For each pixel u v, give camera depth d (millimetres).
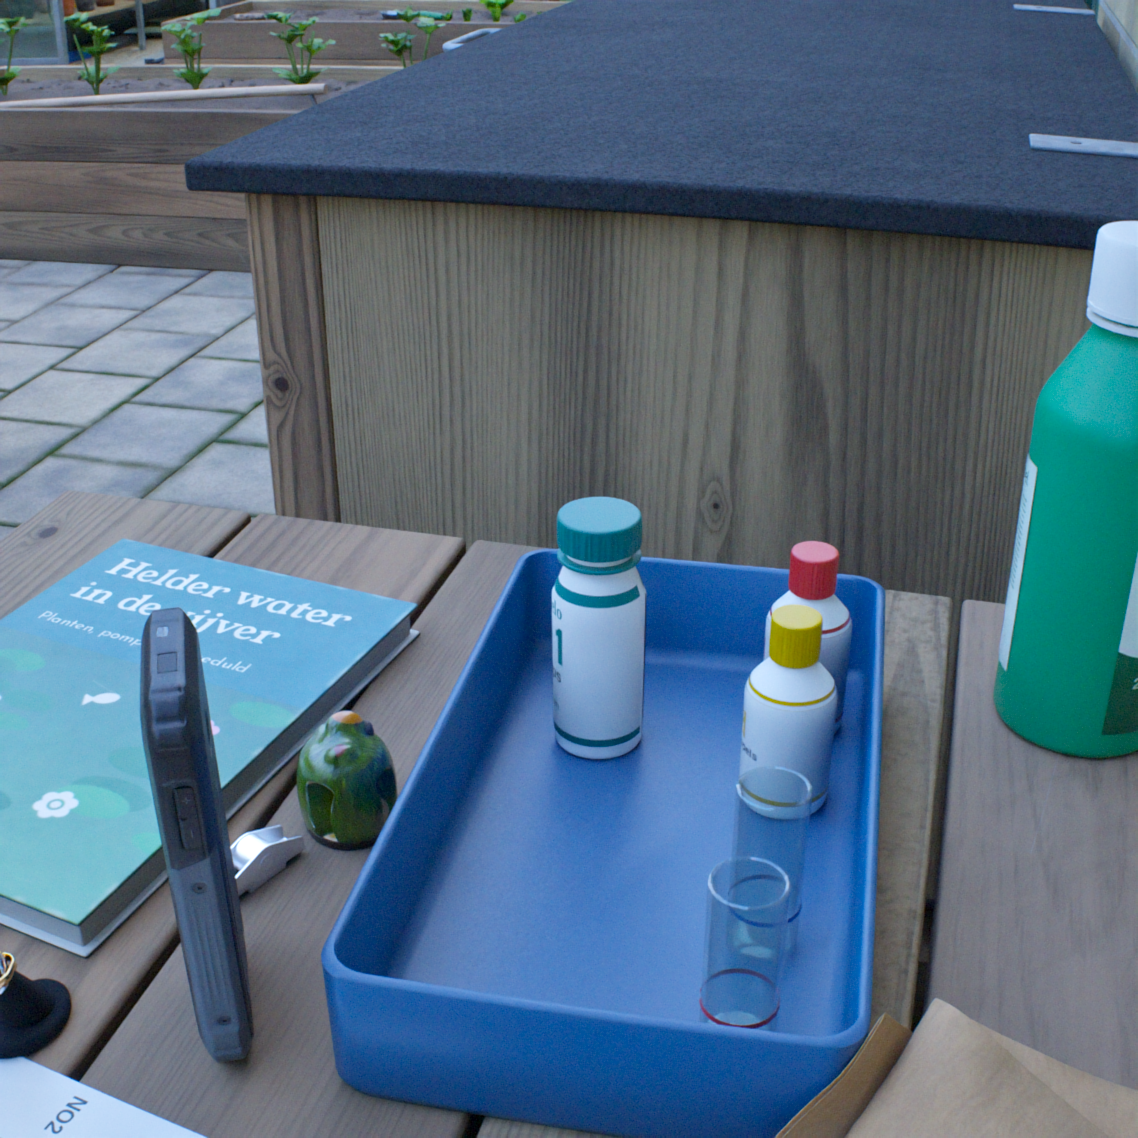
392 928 449
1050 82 1152
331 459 973
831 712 501
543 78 1141
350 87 4316
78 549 723
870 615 584
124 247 4069
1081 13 1618
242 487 2717
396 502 976
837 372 851
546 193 829
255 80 4479
